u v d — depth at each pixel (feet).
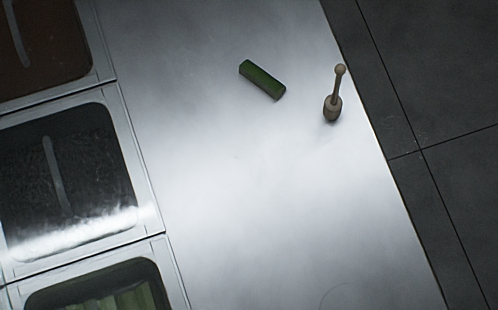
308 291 3.159
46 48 3.605
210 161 3.321
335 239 3.222
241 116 3.381
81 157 3.511
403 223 3.243
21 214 3.406
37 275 3.177
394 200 3.272
